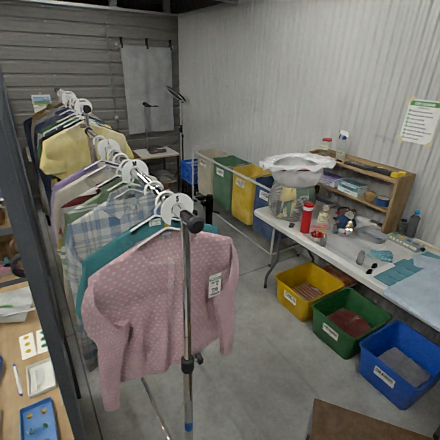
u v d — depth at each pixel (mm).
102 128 1872
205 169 4000
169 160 5446
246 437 1724
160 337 1049
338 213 2590
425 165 2153
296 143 3135
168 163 5468
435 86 2002
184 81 4865
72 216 1168
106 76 4446
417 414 1867
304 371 2107
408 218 2333
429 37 1975
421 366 2115
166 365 1117
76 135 1836
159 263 912
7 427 886
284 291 2586
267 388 1988
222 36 3787
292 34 2884
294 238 2277
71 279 1158
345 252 2073
